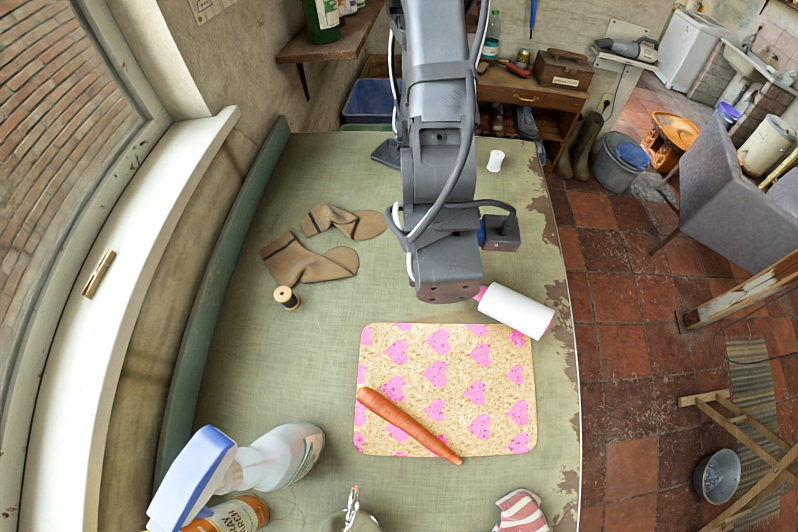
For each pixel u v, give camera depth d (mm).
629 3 1021
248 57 507
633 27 1125
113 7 250
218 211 504
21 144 864
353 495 273
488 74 1371
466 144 208
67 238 291
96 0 223
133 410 300
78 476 180
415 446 384
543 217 578
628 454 1037
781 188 1058
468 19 1195
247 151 574
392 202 598
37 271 1054
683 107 2452
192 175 386
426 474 365
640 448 1043
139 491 270
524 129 1572
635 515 882
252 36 500
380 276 520
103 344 258
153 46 322
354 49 598
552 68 1236
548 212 584
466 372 436
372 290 507
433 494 350
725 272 1472
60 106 1040
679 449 1010
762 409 1016
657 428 1081
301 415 407
